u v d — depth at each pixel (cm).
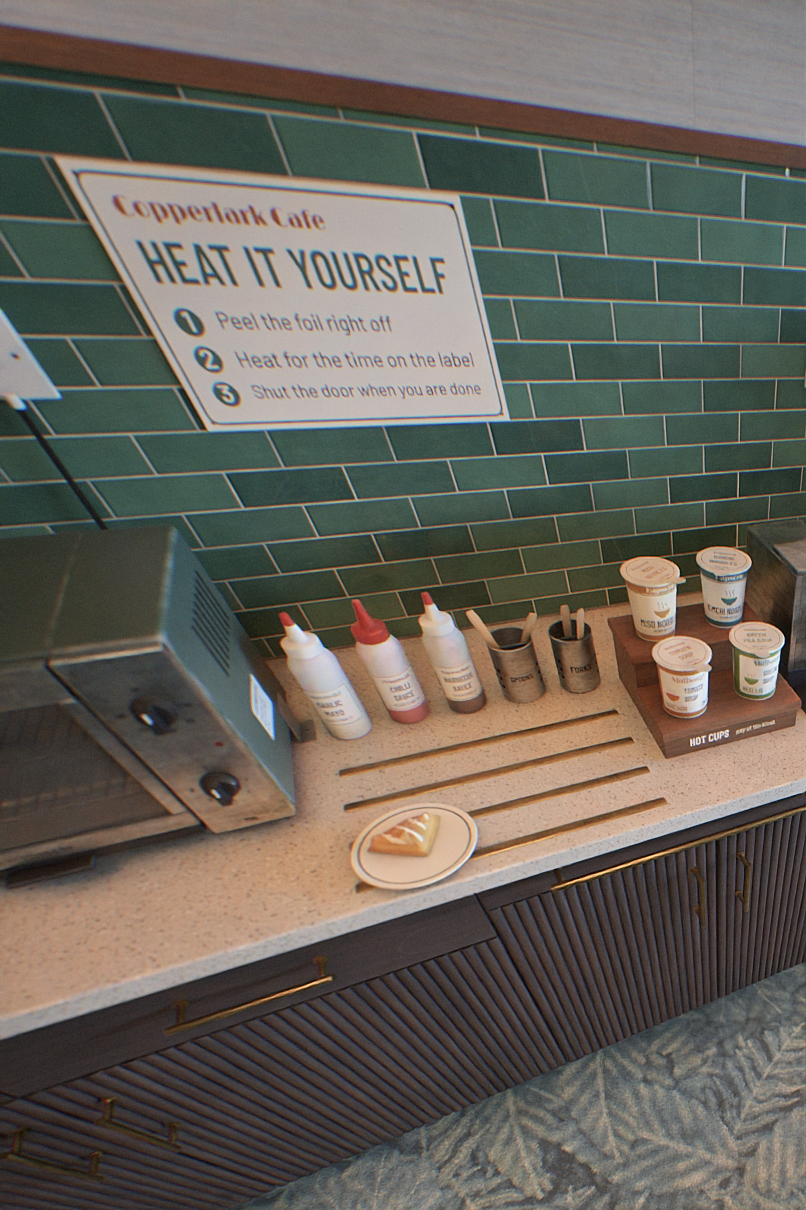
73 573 68.9
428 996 104.7
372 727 99.6
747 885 120.1
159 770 71.3
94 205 67.5
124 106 64.5
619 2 75.3
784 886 136.3
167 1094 91.8
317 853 83.4
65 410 77.0
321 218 75.5
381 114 72.4
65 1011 68.9
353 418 89.8
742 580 102.2
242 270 75.5
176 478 85.9
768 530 110.6
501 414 97.5
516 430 100.5
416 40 70.5
